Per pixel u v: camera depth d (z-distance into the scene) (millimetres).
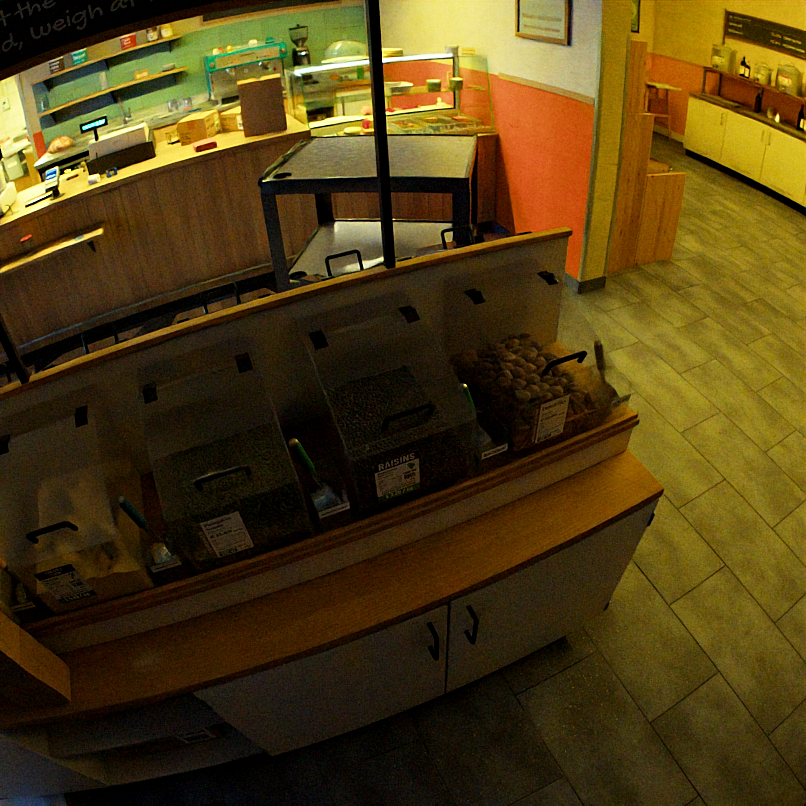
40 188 2639
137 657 841
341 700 1088
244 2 611
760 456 2021
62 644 813
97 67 3601
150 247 2754
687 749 1194
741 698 1279
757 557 1660
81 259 2594
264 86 2561
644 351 2597
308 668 920
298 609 931
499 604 1072
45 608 799
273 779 1225
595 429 1080
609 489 1103
